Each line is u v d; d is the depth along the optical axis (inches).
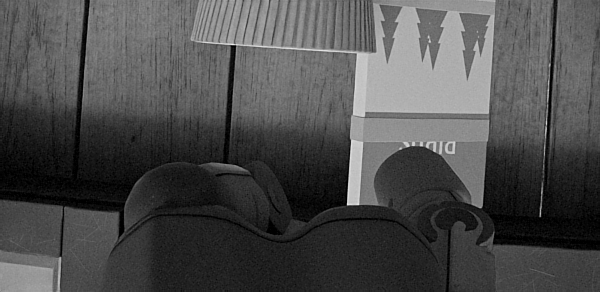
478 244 9.41
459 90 21.91
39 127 28.91
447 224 9.64
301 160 28.26
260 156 28.36
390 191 10.69
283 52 28.52
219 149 28.46
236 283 6.65
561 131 27.77
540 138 27.80
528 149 27.80
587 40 27.89
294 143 28.31
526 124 27.86
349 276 6.83
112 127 28.74
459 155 21.89
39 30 29.12
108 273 6.99
